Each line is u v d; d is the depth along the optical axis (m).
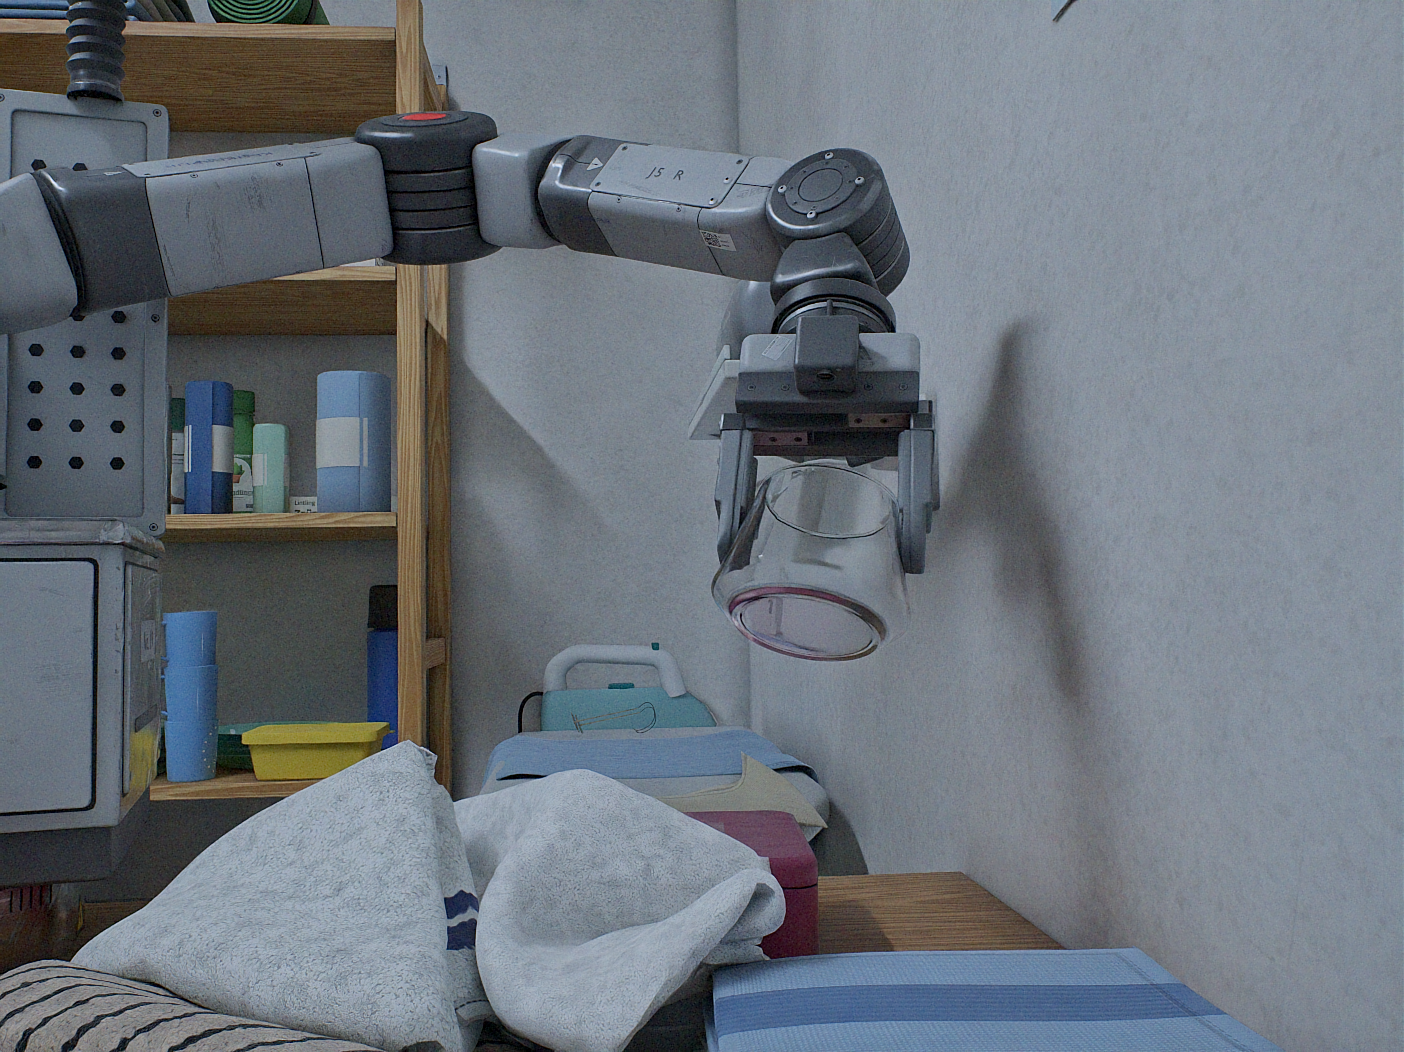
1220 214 0.505
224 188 0.785
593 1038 0.435
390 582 2.036
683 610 2.073
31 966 0.464
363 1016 0.422
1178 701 0.547
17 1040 0.412
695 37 2.136
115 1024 0.405
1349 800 0.424
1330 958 0.436
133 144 0.852
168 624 1.684
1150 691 0.575
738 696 2.072
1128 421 0.595
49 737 0.637
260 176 0.796
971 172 0.834
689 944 0.442
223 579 2.015
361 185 0.835
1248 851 0.490
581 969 0.473
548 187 0.828
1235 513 0.497
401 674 1.676
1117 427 0.607
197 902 0.517
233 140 2.060
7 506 0.814
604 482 2.076
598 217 0.815
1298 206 0.450
